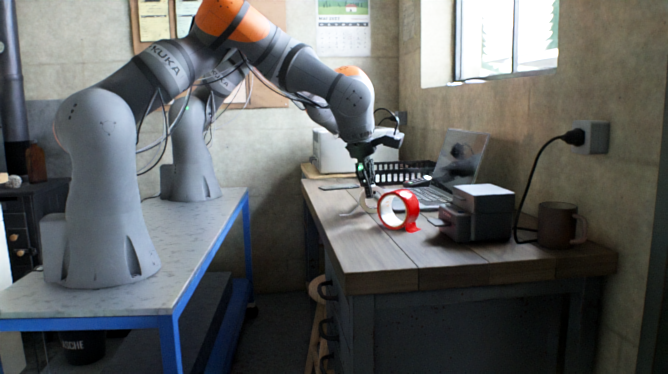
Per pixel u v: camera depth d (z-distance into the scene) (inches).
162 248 53.13
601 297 41.70
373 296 37.69
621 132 38.44
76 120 39.19
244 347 84.59
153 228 62.10
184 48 45.55
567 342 42.52
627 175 37.99
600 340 41.94
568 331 42.34
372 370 38.81
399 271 36.73
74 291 40.76
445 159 64.97
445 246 42.11
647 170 35.81
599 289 40.24
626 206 38.25
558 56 46.54
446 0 87.15
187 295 42.71
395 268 36.80
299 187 105.78
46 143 96.63
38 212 82.95
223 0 45.79
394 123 105.94
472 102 67.29
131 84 44.23
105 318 37.24
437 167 67.00
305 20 99.78
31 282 42.98
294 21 99.54
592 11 41.07
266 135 102.92
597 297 40.35
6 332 66.12
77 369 77.49
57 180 92.38
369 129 52.02
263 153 103.51
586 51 42.26
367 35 101.64
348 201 62.49
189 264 47.54
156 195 85.70
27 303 38.20
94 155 39.66
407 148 100.30
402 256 39.64
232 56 78.36
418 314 40.61
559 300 42.15
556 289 39.77
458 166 60.27
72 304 37.99
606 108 40.09
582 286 40.06
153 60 43.87
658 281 34.92
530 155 52.74
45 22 93.43
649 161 35.56
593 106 41.77
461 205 44.54
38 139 96.29
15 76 87.34
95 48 95.53
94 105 39.72
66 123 39.58
